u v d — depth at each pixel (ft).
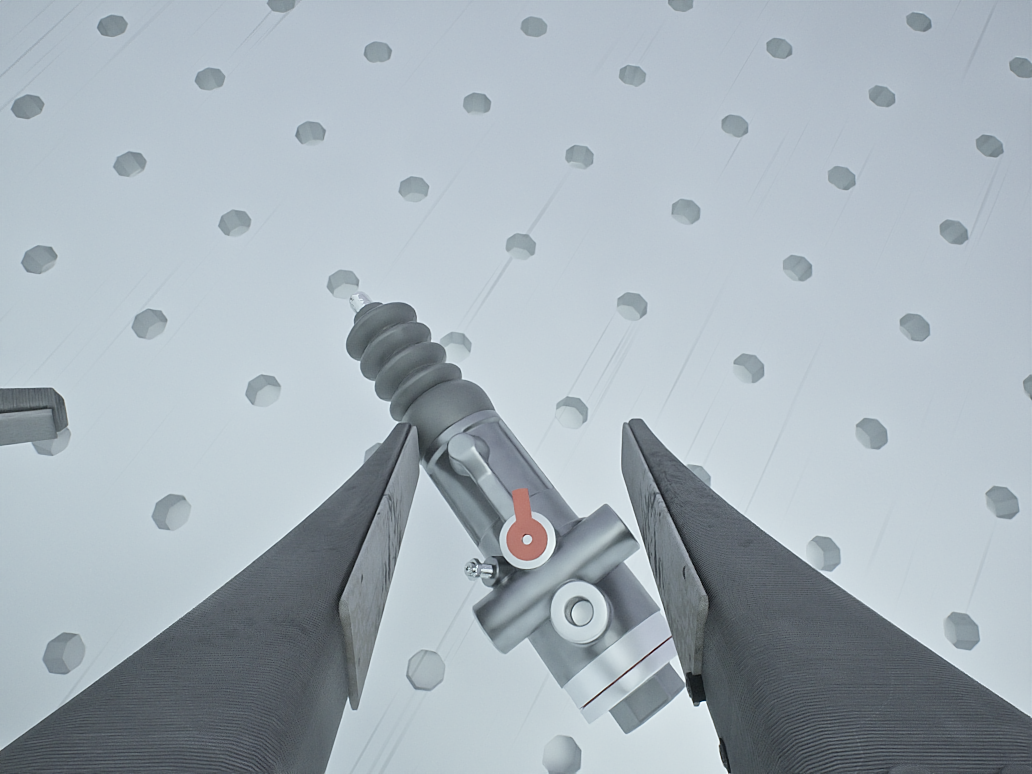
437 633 0.767
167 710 0.224
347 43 1.027
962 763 0.199
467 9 1.063
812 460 0.860
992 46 1.101
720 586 0.289
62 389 0.831
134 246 0.898
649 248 0.945
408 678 0.760
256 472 0.813
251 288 0.889
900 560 0.826
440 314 0.894
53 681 0.730
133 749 0.210
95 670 0.735
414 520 0.806
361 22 1.042
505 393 0.864
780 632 0.255
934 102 1.058
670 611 0.338
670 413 0.868
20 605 0.752
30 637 0.742
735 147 1.009
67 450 0.808
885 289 0.946
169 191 0.928
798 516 0.835
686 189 0.980
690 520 0.340
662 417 0.866
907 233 0.978
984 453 0.876
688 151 1.002
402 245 0.923
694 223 0.962
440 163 0.969
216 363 0.853
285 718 0.230
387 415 0.845
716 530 0.328
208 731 0.216
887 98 1.073
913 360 0.913
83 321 0.861
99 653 0.741
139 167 0.977
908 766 0.195
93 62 0.988
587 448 0.847
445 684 0.751
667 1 1.093
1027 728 0.212
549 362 0.881
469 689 0.750
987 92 1.070
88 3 1.021
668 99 1.030
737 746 0.247
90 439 0.814
